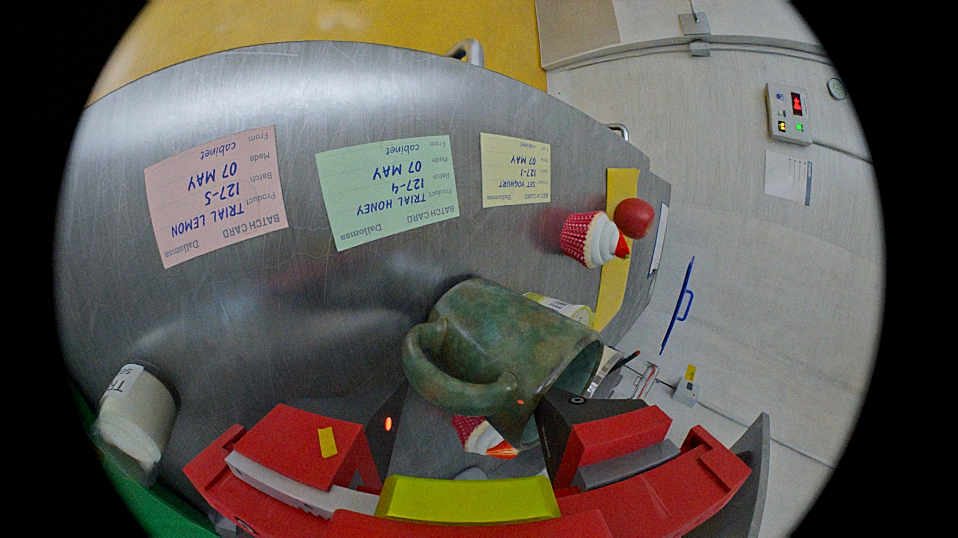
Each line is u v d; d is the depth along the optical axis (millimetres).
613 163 306
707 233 799
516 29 1031
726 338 724
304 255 118
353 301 143
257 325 107
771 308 519
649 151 957
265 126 82
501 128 172
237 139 74
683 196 870
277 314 114
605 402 75
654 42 618
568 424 65
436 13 759
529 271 242
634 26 635
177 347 70
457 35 869
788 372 357
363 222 133
